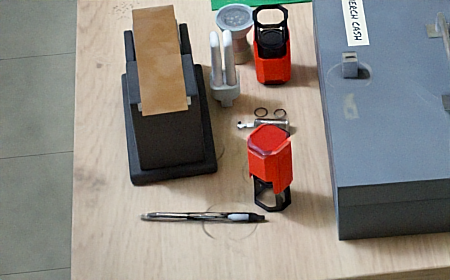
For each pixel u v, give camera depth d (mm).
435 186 1375
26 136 2749
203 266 1395
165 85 1422
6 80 2875
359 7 1571
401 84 1473
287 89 1593
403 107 1446
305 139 1531
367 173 1375
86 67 1624
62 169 2680
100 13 1699
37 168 2682
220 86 1541
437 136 1414
